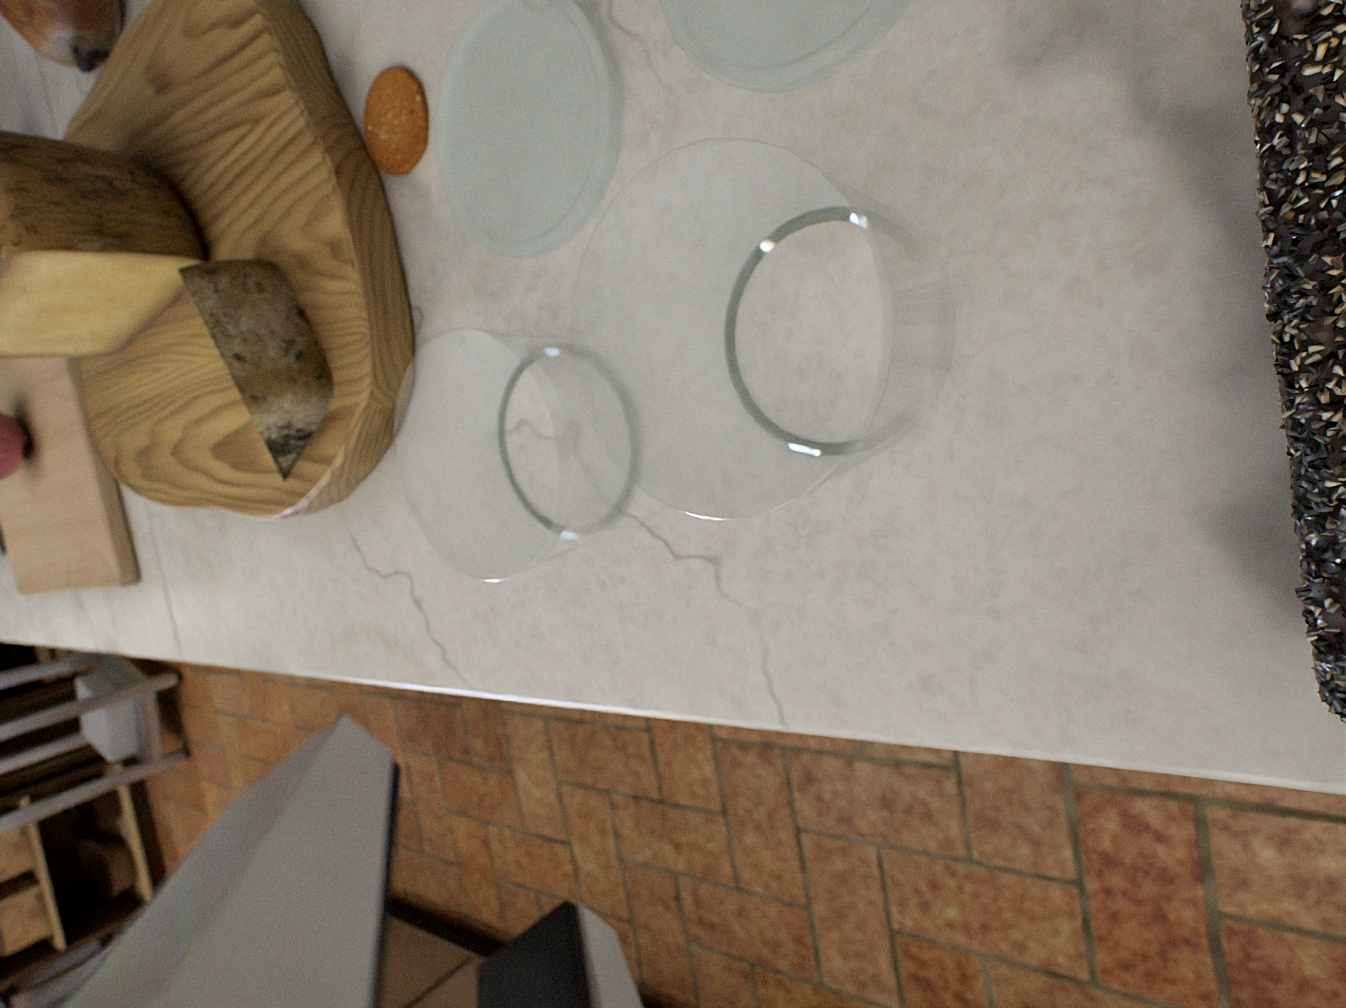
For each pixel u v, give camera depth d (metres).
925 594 0.272
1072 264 0.228
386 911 0.059
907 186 0.252
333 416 0.425
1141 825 1.079
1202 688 0.226
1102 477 0.232
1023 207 0.233
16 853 3.278
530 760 1.875
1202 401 0.214
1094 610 0.240
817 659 0.303
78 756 3.544
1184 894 1.062
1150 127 0.211
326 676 0.544
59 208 0.416
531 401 0.373
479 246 0.376
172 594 0.686
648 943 1.735
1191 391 0.216
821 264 0.274
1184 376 0.216
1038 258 0.233
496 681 0.427
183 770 3.327
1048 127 0.225
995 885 1.222
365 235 0.397
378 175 0.413
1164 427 0.221
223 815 0.068
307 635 0.549
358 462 0.443
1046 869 1.170
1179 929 1.073
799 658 0.308
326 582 0.520
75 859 3.901
